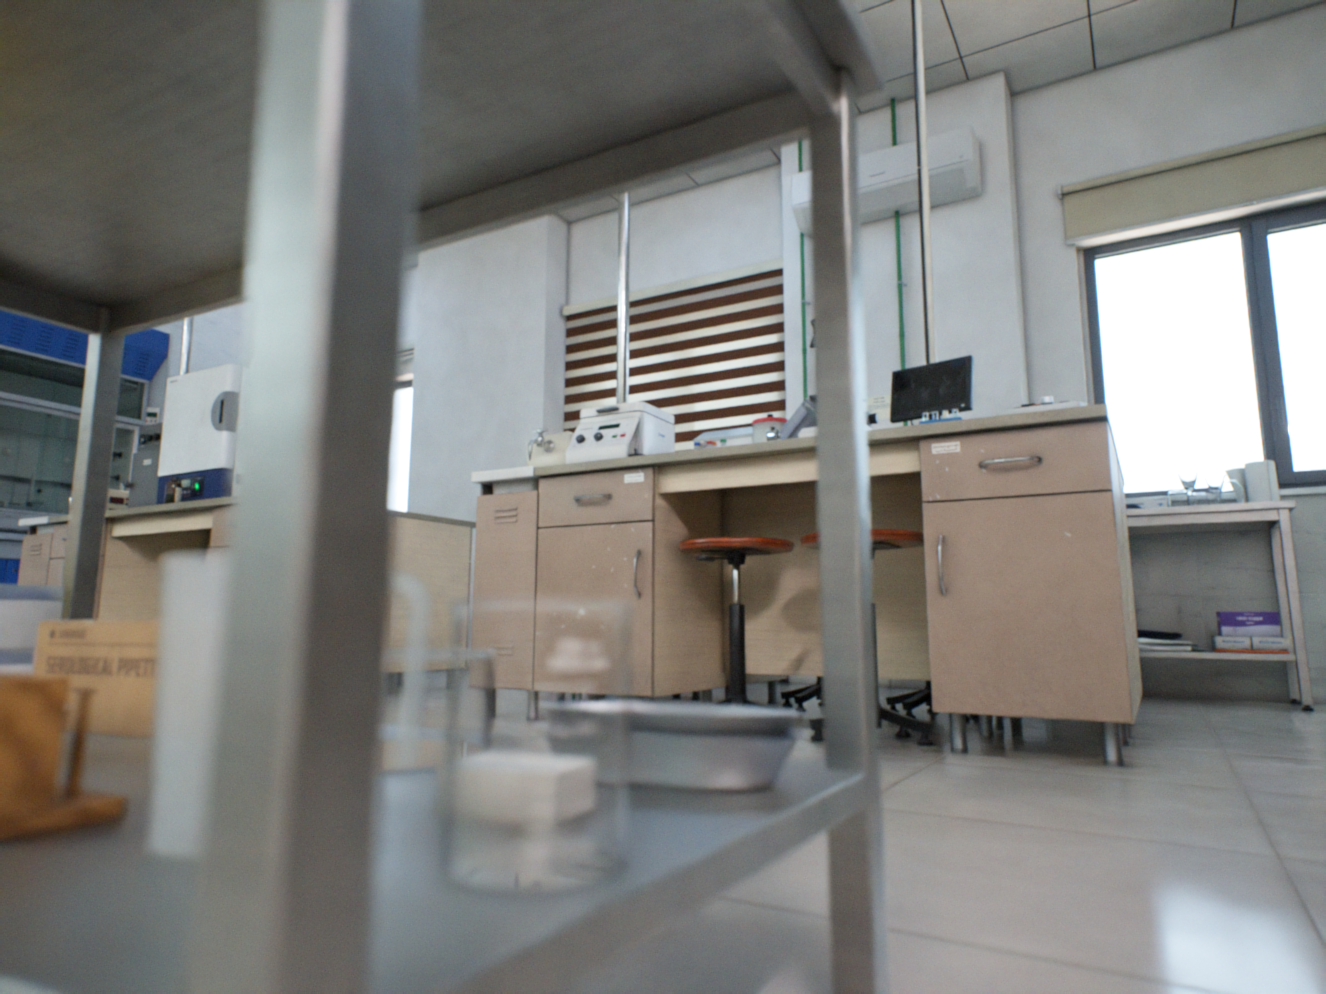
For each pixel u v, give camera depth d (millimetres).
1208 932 920
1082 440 2106
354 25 276
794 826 542
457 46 760
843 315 748
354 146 272
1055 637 2075
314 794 241
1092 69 4670
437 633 4193
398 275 283
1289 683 3838
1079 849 1249
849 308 746
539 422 5957
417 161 947
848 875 679
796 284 5111
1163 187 4419
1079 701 2031
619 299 3558
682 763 599
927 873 1116
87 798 520
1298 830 1397
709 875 439
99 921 341
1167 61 4514
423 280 6750
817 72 738
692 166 868
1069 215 4625
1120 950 863
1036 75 4715
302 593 243
